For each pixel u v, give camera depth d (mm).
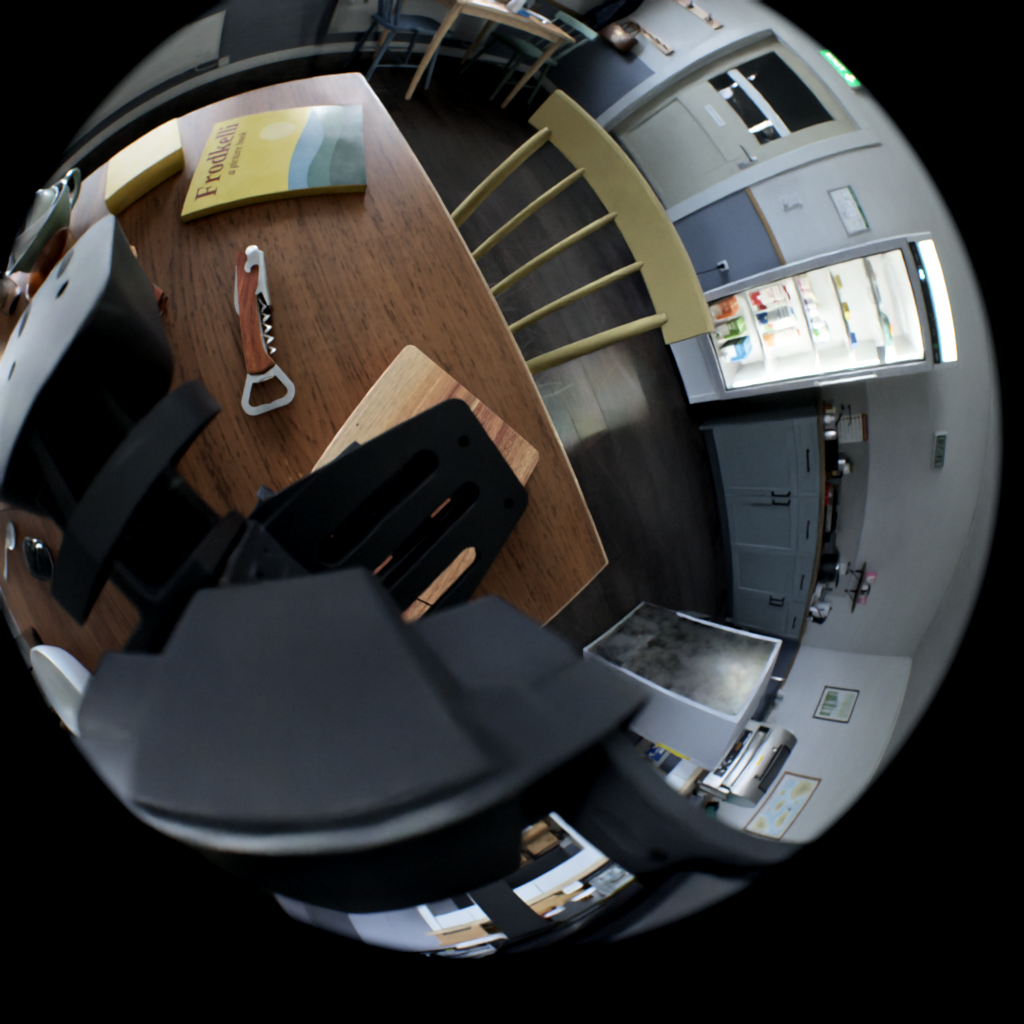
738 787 459
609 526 1395
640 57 883
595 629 1340
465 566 244
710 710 655
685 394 1826
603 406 1413
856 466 1216
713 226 1498
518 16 494
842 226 702
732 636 955
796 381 1097
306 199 208
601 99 1395
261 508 59
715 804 615
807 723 1002
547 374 1265
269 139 169
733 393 1460
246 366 180
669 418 1698
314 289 217
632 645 1187
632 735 1176
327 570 67
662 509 1621
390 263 248
